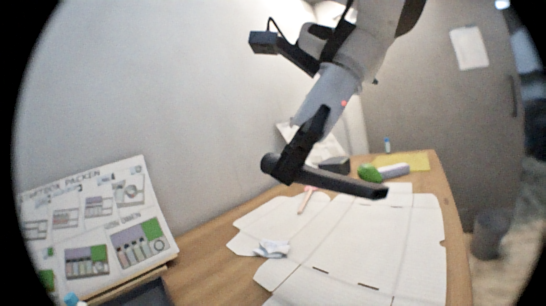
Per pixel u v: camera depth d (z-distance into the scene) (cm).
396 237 25.9
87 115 27.8
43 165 17.7
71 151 24.4
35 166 15.7
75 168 25.2
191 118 52.7
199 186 53.7
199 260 32.2
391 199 39.5
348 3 11.4
